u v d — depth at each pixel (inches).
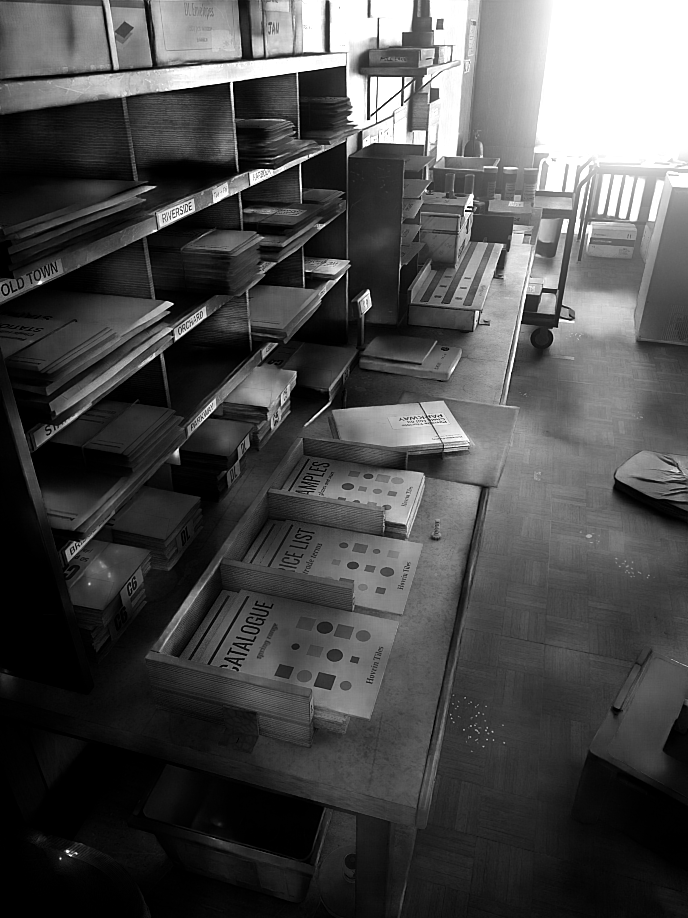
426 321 70.62
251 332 47.74
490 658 77.85
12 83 22.53
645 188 229.47
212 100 38.66
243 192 52.19
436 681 32.84
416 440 49.56
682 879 57.53
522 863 58.64
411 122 135.47
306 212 48.19
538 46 212.59
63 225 25.81
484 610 84.31
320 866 50.02
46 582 28.64
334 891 45.69
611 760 56.68
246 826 52.38
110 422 33.12
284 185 51.07
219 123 39.20
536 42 212.21
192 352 46.21
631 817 57.69
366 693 29.77
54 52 25.01
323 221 53.71
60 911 33.81
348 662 31.23
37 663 31.90
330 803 28.96
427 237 77.64
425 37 106.28
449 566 39.92
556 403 131.34
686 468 111.76
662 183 227.38
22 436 25.31
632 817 57.62
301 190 51.16
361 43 97.45
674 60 208.86
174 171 40.80
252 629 32.94
